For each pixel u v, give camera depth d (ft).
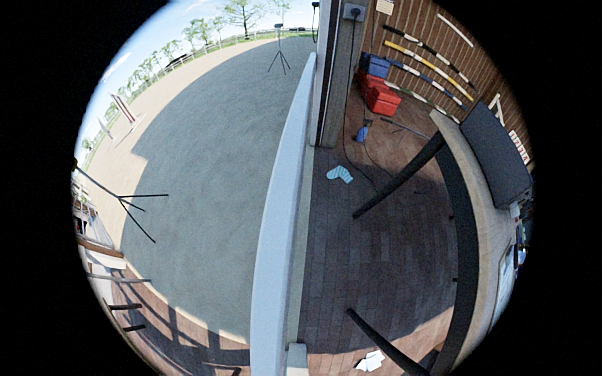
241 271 2.222
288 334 1.694
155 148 3.712
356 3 0.519
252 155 3.364
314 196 2.928
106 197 2.423
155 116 5.347
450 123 0.570
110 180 2.962
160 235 2.301
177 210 2.645
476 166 0.401
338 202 2.883
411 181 3.187
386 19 2.548
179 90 7.110
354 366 1.196
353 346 1.509
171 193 2.837
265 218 0.399
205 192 2.892
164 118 4.866
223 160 3.300
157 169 3.205
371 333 0.999
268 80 5.643
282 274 0.333
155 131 4.356
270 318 0.272
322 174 3.162
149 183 2.953
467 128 0.471
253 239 2.509
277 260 0.349
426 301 1.777
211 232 2.503
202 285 1.979
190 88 6.657
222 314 1.755
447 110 6.427
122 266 1.343
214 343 1.338
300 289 2.137
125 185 2.868
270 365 0.184
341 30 1.010
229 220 2.642
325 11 0.744
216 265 2.217
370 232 2.612
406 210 2.821
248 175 3.109
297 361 1.041
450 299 1.600
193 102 5.181
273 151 3.423
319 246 2.497
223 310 1.803
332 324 1.805
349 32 1.016
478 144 0.395
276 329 0.256
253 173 3.134
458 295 0.312
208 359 1.008
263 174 3.127
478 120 0.339
